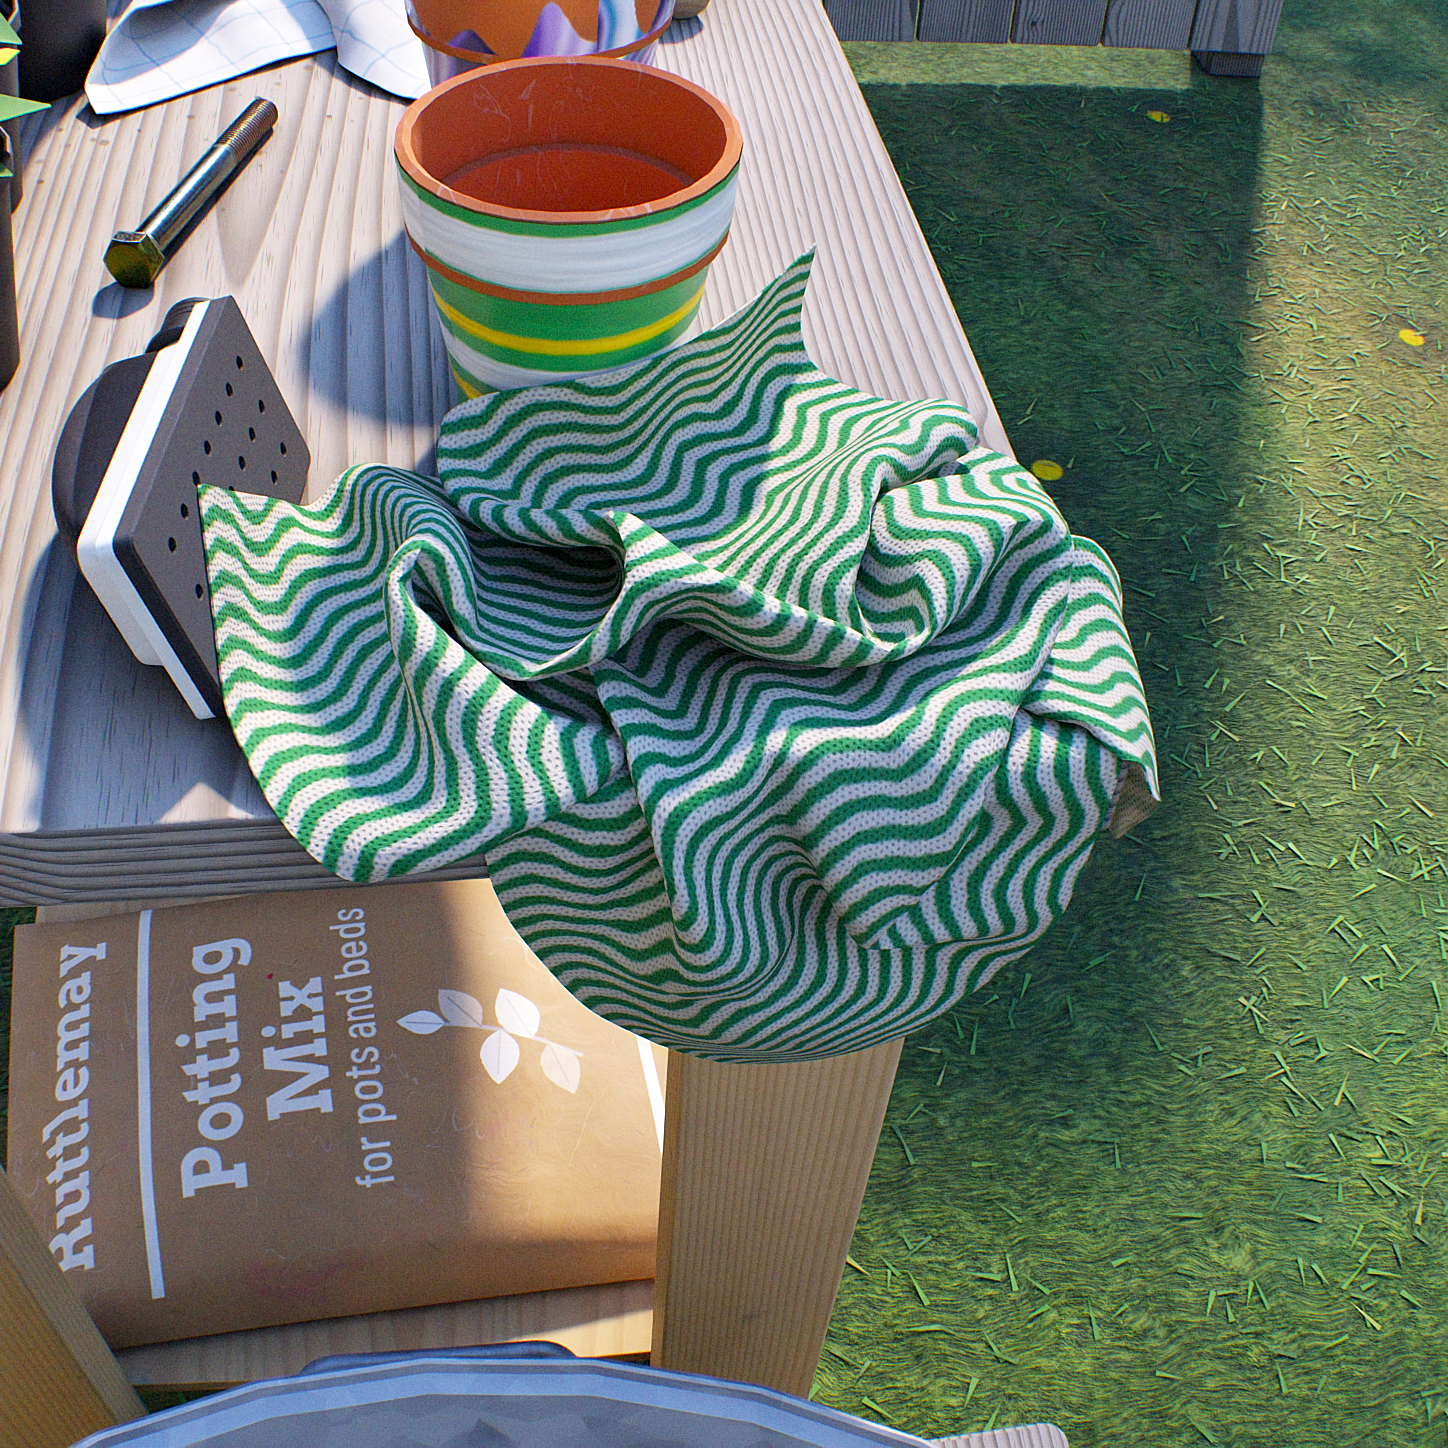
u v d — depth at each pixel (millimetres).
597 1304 1018
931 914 547
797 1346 922
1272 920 1512
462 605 506
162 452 488
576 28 622
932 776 507
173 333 578
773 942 537
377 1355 583
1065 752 523
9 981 1399
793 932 549
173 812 492
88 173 729
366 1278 983
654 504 589
